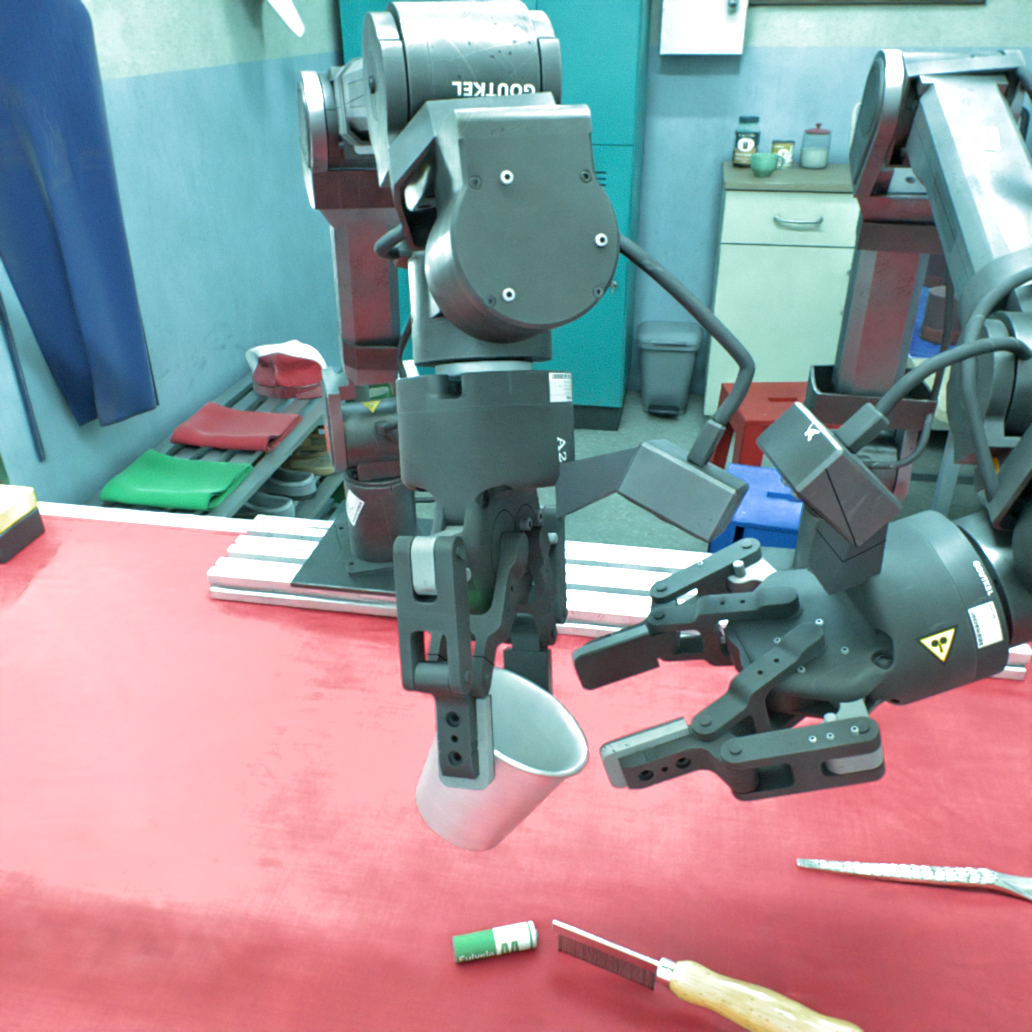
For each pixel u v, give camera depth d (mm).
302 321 2772
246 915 579
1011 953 553
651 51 3067
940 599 369
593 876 603
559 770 419
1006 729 723
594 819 646
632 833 635
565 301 313
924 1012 521
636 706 749
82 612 870
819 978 539
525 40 357
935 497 1628
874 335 694
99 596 894
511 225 307
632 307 3356
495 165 304
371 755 702
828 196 2798
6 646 824
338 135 601
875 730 347
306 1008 525
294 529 945
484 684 362
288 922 574
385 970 545
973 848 622
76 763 696
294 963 550
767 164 2844
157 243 1986
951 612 368
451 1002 528
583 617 821
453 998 530
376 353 757
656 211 3303
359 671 791
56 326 1662
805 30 2960
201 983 539
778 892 592
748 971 544
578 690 767
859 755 350
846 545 367
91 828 641
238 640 830
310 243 2782
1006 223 455
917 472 2593
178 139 2032
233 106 2258
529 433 367
